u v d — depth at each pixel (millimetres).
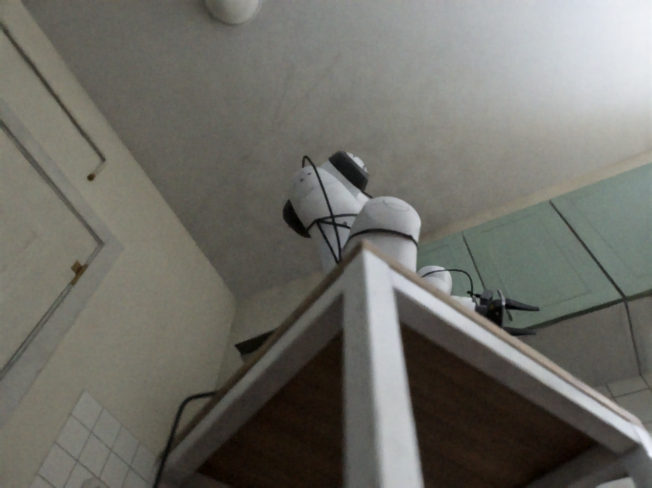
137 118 2301
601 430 481
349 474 255
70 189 1891
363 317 337
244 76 2193
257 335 1712
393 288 394
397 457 251
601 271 1438
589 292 1394
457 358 470
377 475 237
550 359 1454
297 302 2596
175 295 2306
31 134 1806
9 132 1726
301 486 583
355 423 276
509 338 465
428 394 497
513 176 2428
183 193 2504
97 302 1826
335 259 818
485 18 2054
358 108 2261
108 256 1953
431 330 416
